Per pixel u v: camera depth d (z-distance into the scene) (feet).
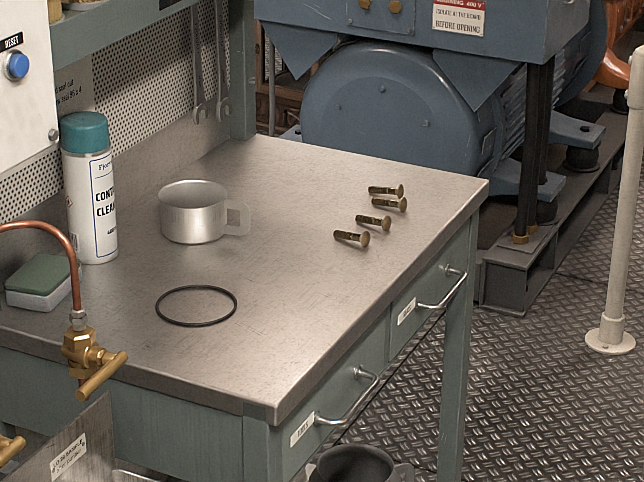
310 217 6.286
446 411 7.264
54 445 4.381
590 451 9.349
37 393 5.425
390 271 5.803
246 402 4.909
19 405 5.505
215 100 6.937
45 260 5.637
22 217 5.626
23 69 4.047
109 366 4.131
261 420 4.912
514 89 11.401
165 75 6.416
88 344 4.188
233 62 6.962
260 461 4.999
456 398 7.198
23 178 5.559
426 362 10.391
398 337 6.065
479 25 10.133
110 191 5.742
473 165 10.847
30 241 5.713
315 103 11.211
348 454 7.124
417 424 9.626
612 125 13.630
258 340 5.266
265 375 5.035
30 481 4.296
